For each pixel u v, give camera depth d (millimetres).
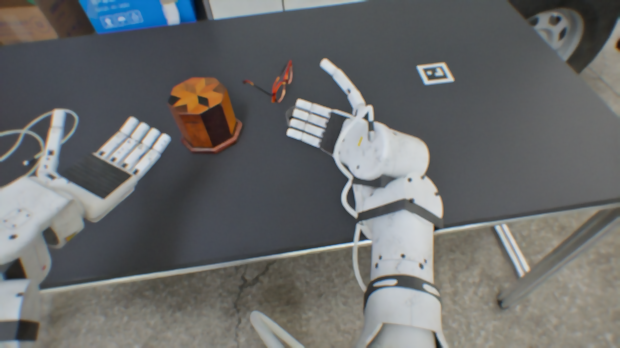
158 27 1094
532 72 877
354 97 611
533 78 863
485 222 660
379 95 856
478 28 1001
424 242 442
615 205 704
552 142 742
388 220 465
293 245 633
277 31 1045
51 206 409
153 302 1367
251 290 1374
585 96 817
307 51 978
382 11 1081
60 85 946
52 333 1317
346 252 1447
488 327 1251
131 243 652
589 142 736
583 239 859
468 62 913
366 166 496
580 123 769
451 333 1246
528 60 905
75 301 1385
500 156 727
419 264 422
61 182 481
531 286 1094
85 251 647
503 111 802
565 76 862
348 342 1246
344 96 861
